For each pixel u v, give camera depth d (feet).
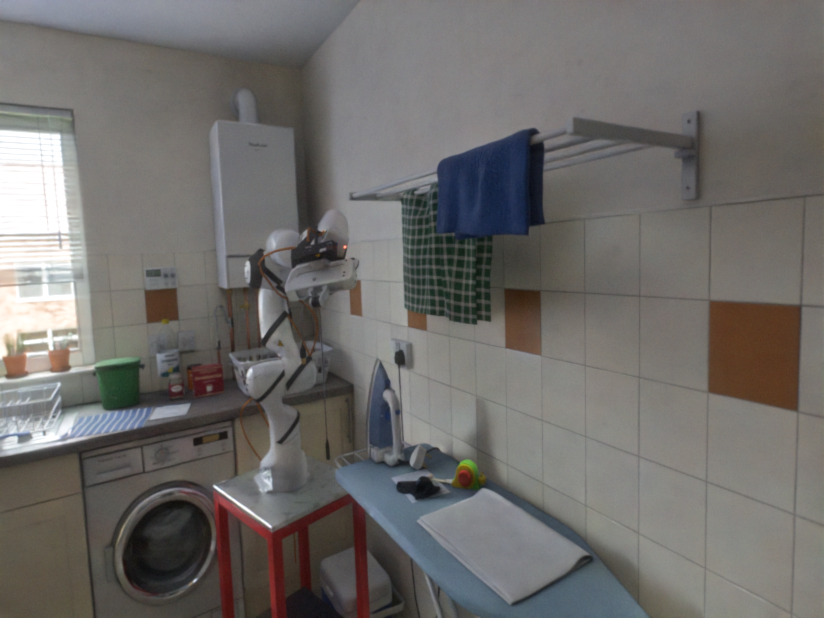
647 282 3.429
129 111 7.984
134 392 7.580
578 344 4.002
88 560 6.456
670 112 3.202
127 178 8.016
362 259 7.582
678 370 3.278
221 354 8.956
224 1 6.857
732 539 3.050
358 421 8.180
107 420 6.920
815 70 2.525
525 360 4.561
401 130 6.259
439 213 3.518
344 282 4.145
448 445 5.817
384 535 7.601
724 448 3.054
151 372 8.350
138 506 6.684
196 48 8.315
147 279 8.157
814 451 2.645
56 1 6.652
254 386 5.498
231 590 6.038
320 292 4.251
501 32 4.532
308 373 5.788
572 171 3.931
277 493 5.655
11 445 6.160
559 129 2.569
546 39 4.070
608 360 3.759
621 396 3.680
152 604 6.835
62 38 7.463
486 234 3.063
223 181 7.920
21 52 7.209
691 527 3.276
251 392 5.534
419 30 5.731
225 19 7.368
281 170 8.423
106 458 6.552
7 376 7.351
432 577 3.554
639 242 3.465
